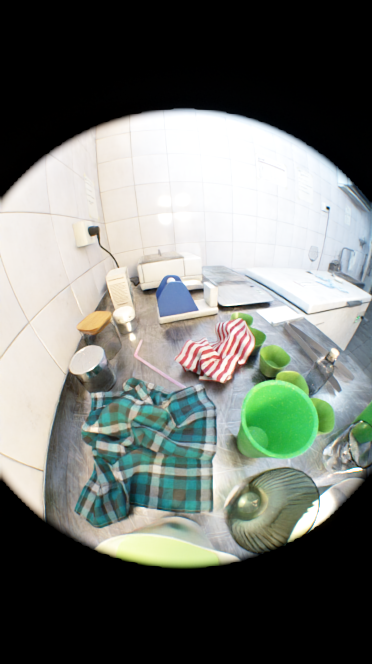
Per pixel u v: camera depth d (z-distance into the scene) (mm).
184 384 278
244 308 484
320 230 892
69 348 302
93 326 283
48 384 205
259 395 154
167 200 668
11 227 107
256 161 525
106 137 302
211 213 760
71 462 156
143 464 162
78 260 382
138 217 698
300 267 1119
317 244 984
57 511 74
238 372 289
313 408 114
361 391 190
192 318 453
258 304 504
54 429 162
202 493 134
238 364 305
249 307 488
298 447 96
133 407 198
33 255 181
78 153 217
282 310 462
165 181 589
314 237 936
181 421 212
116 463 138
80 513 93
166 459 172
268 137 364
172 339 383
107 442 163
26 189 101
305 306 545
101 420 173
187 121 309
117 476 136
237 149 469
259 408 171
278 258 1032
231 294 534
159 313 419
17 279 148
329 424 148
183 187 631
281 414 157
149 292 648
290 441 123
